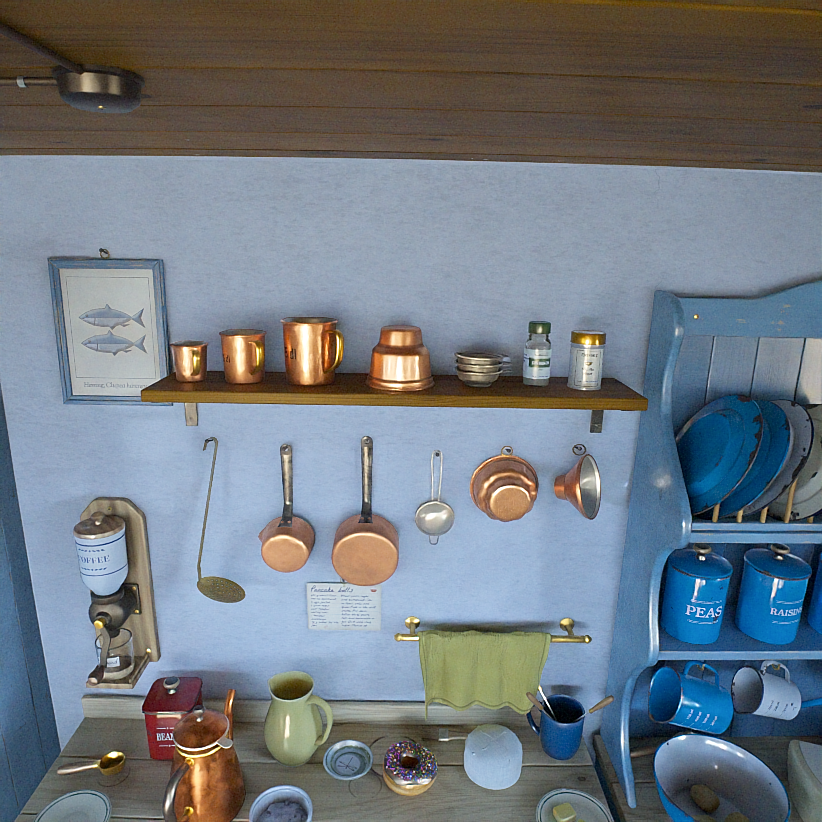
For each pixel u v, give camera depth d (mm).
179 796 1017
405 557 1205
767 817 1057
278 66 502
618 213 1042
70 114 694
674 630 1089
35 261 1058
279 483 1163
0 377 1113
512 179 1029
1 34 424
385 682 1279
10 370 1108
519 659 1187
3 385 1115
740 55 443
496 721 1283
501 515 1103
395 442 1145
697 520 963
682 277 1070
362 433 1140
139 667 1195
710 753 1165
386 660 1265
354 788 1128
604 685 1285
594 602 1234
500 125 728
